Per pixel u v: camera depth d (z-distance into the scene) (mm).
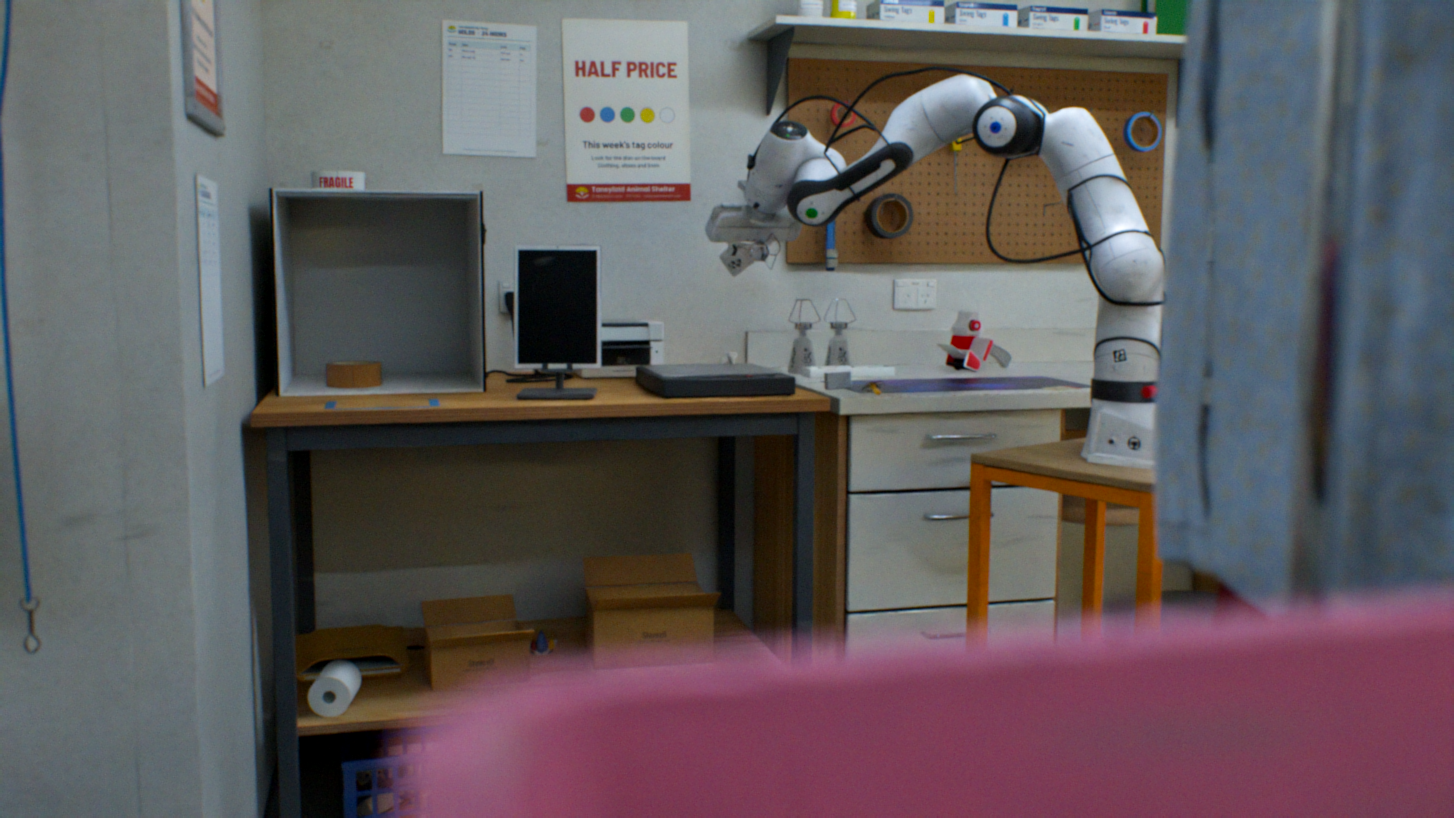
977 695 269
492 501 3074
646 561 2973
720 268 3149
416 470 3021
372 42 2892
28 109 1593
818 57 3150
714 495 3209
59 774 1689
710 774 255
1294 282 864
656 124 3067
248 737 2264
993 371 3098
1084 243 2208
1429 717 299
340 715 2448
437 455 3030
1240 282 917
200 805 1738
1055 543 2717
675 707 252
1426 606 305
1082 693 275
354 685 2481
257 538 2487
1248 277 909
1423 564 761
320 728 2400
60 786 1691
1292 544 772
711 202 3125
